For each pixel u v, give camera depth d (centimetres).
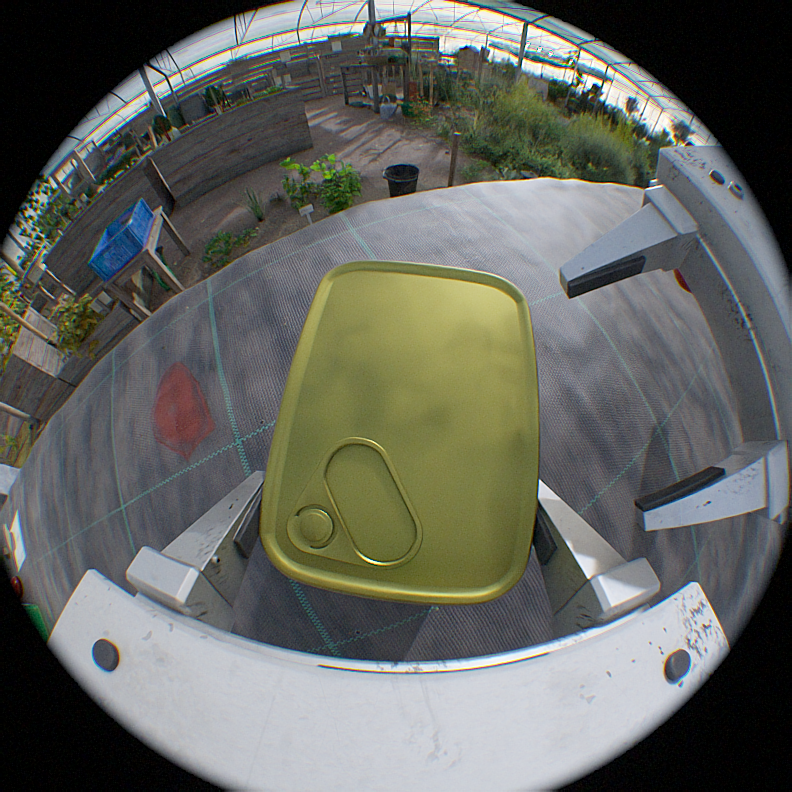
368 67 155.7
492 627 12.9
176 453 17.0
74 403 19.0
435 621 13.3
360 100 268.7
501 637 12.6
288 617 13.4
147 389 18.9
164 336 20.6
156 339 20.6
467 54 244.1
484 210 24.1
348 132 194.9
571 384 17.7
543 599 13.2
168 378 19.0
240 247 130.8
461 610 13.5
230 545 6.2
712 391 16.8
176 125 223.8
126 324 104.3
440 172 152.8
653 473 15.1
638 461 15.5
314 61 244.5
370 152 169.4
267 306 20.6
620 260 5.7
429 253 21.8
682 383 17.4
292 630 13.1
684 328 19.4
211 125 110.9
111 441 17.4
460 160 161.8
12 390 52.6
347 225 23.3
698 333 19.2
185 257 136.8
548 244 22.5
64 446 17.3
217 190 168.8
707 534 12.3
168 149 106.1
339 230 23.2
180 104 185.6
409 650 12.7
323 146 181.9
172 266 135.7
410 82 177.5
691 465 14.8
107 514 15.2
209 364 19.2
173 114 196.2
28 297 186.2
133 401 18.6
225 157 147.9
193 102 197.8
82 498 15.5
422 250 22.0
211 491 16.1
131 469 16.6
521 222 23.6
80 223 94.5
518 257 21.7
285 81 106.9
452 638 12.8
